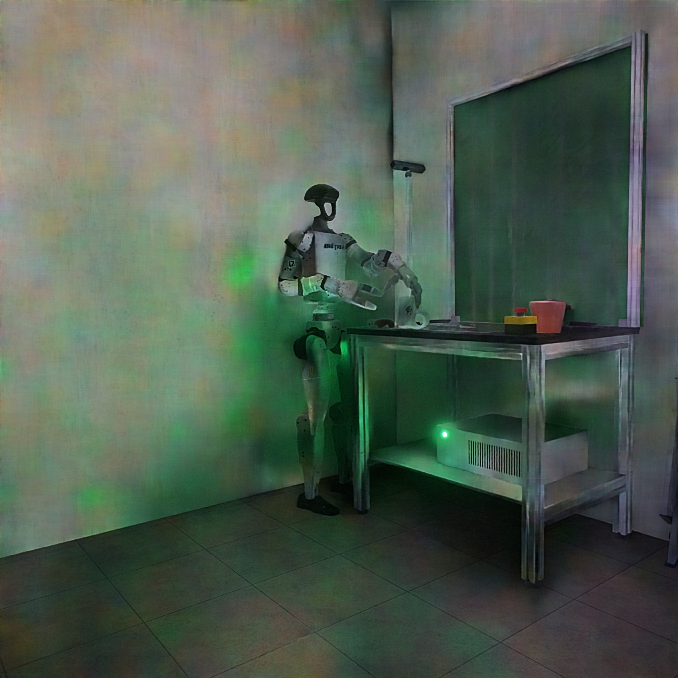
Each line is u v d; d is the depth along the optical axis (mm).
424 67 2814
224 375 2506
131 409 2276
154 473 2343
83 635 1548
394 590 1751
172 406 2374
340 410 2561
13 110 1988
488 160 2506
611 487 1987
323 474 2848
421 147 2862
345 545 2073
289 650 1464
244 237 2532
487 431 2114
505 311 2493
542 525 1746
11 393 2025
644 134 2002
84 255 2146
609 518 2223
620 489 2026
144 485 2321
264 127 2564
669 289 2003
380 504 2472
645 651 1431
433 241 2839
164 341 2341
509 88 2407
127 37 2200
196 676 1371
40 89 2034
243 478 2585
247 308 2557
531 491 1724
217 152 2438
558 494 1863
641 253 2038
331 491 2649
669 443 1889
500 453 2009
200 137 2390
